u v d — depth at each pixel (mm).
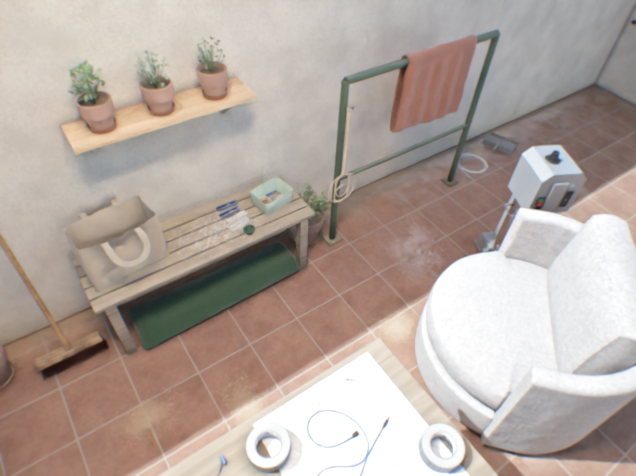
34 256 2205
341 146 2498
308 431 1471
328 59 2483
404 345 2550
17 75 1690
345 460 1418
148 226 2119
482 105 3688
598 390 1670
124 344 2354
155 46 1911
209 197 2616
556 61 3930
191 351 2463
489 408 2066
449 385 2136
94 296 2131
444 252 3029
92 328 2527
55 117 1859
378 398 1556
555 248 2352
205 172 2485
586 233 2030
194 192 2529
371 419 1507
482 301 2198
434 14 2731
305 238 2693
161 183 2364
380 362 1647
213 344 2497
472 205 3351
